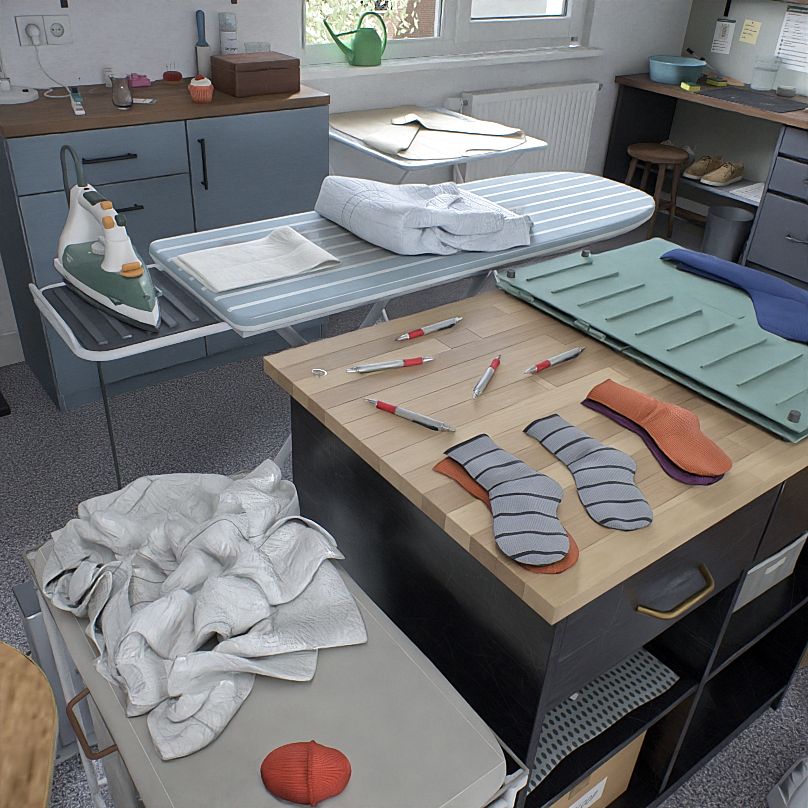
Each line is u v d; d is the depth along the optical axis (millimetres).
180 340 1209
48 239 2256
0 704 466
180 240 1461
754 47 3913
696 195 4397
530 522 862
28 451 2370
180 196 2436
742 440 1057
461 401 1103
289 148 2588
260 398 2685
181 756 851
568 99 3734
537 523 862
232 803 810
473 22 3362
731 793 1561
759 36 3878
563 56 3628
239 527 1016
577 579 821
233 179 2518
